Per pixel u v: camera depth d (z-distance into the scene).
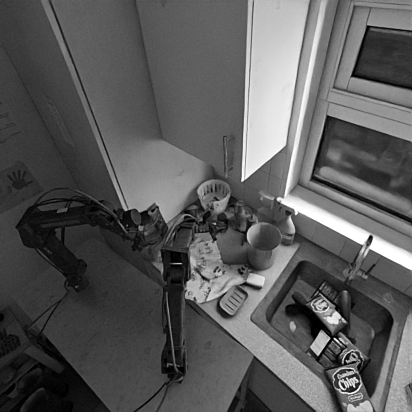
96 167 1.084
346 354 1.055
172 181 1.335
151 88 1.006
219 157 0.954
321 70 1.023
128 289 1.108
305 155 1.296
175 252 0.883
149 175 1.188
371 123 1.017
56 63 0.792
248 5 0.595
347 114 1.059
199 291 1.137
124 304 1.058
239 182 1.498
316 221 1.228
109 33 0.802
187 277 0.858
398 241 1.138
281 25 0.733
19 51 0.955
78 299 1.070
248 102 0.764
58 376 1.616
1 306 1.486
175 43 0.802
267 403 1.370
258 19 0.641
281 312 1.238
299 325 1.194
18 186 1.301
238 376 0.880
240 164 0.899
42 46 0.793
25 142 1.248
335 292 1.216
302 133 1.149
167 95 0.964
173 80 0.898
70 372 1.632
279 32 0.740
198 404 0.822
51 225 0.836
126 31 0.841
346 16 0.891
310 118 1.153
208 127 0.907
